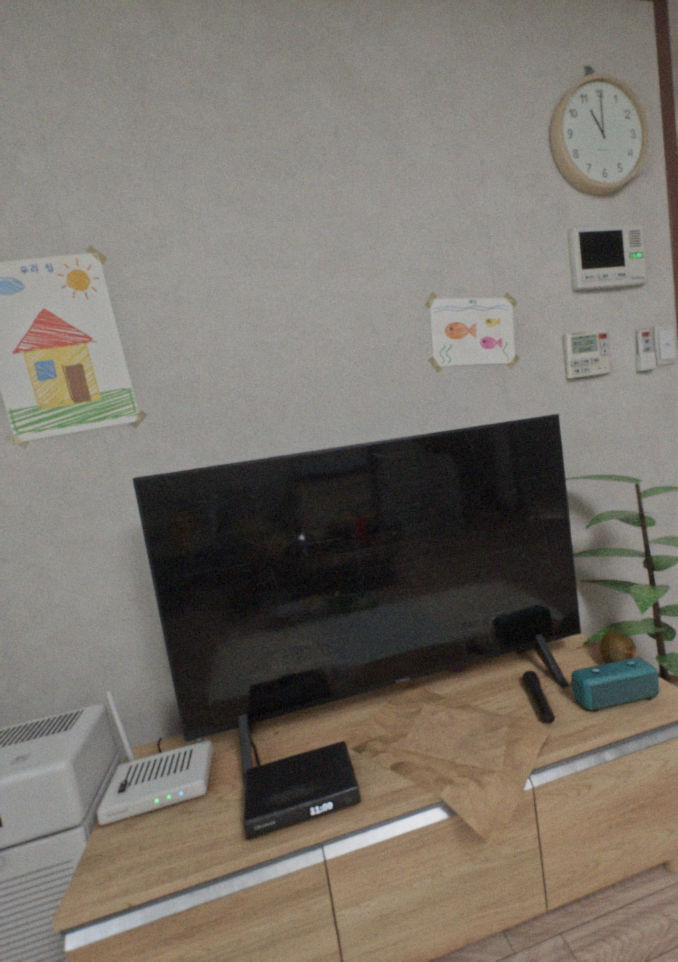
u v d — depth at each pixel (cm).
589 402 130.0
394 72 111.1
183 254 103.0
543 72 119.9
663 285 133.0
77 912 64.0
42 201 96.1
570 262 125.1
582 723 86.9
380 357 115.1
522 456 102.3
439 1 112.4
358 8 108.1
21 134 94.4
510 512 102.5
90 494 102.0
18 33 93.1
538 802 80.8
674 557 118.1
